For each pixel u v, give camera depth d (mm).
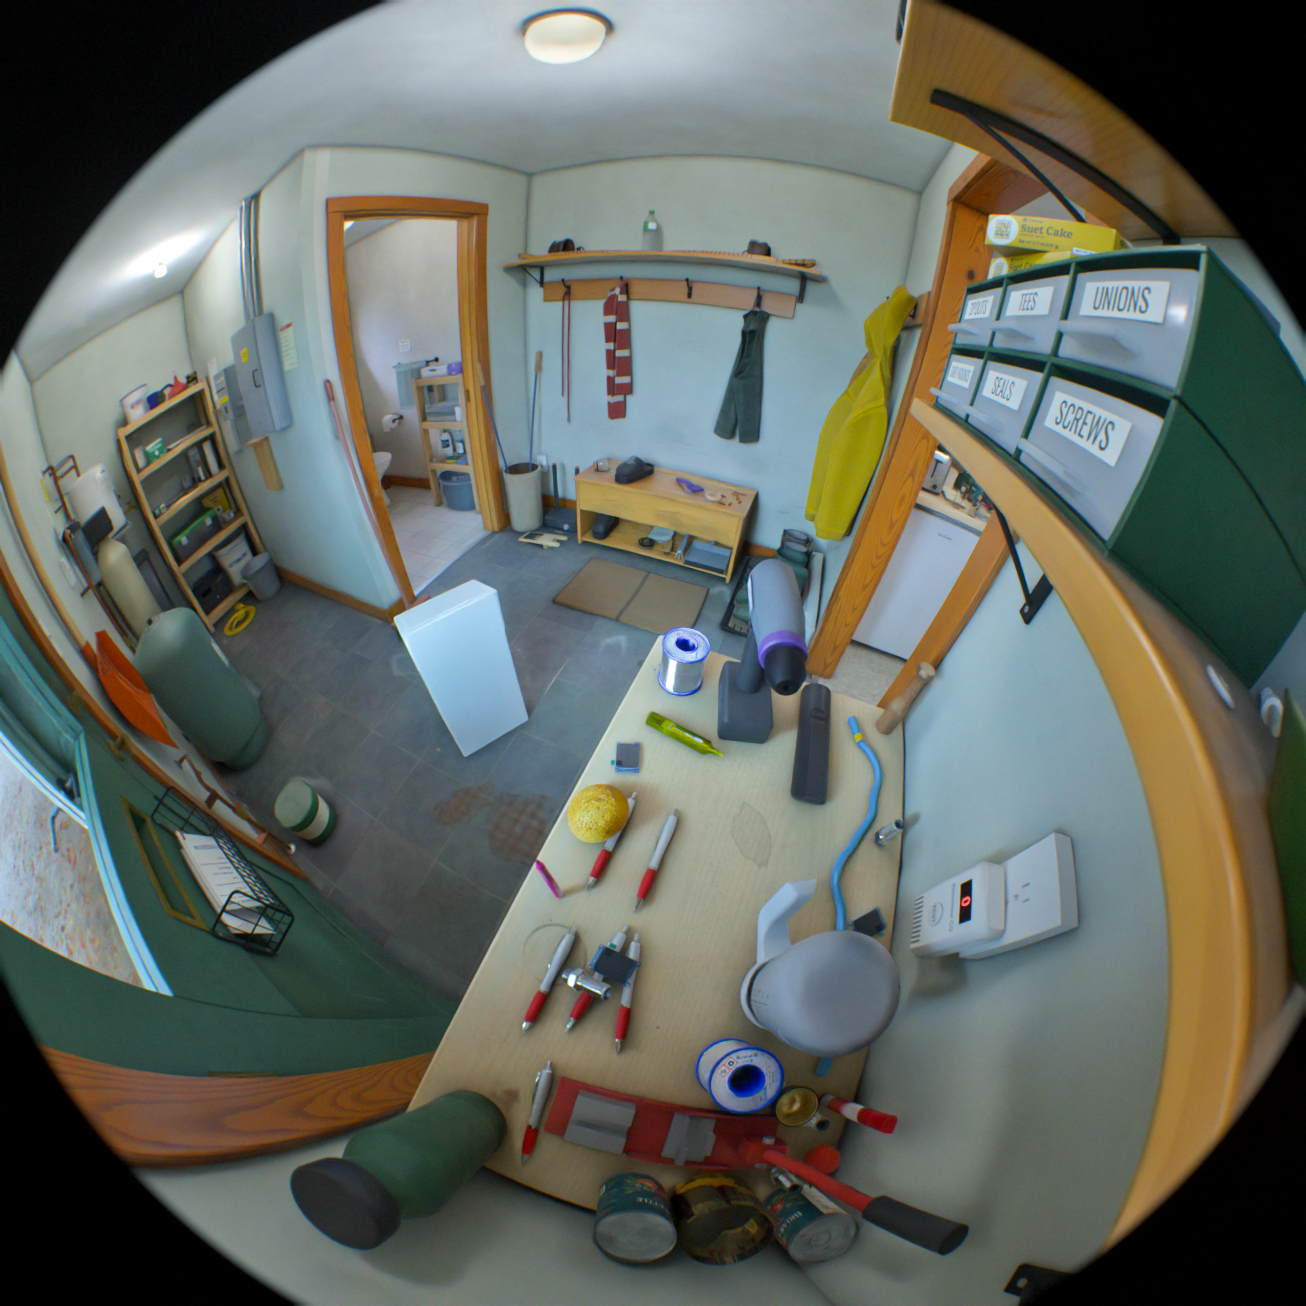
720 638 2045
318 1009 352
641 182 1104
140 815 299
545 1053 297
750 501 2128
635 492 2144
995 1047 160
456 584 2183
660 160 980
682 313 1653
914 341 979
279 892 713
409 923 1045
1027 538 121
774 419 1935
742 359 1644
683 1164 204
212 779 1034
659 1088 282
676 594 2231
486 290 1458
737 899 431
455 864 1211
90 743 234
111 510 723
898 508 1251
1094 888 156
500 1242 90
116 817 217
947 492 1498
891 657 2079
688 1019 337
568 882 430
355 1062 279
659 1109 260
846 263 1191
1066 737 244
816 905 428
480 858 1240
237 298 644
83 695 257
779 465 2114
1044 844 210
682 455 2273
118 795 257
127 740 346
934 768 478
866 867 460
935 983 279
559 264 1540
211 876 373
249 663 1646
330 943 679
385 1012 523
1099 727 205
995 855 290
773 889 441
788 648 397
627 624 2056
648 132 711
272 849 995
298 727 1451
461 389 2049
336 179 394
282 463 1351
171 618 810
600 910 412
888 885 443
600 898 422
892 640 1976
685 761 551
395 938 1000
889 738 600
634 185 1123
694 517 2135
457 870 1198
